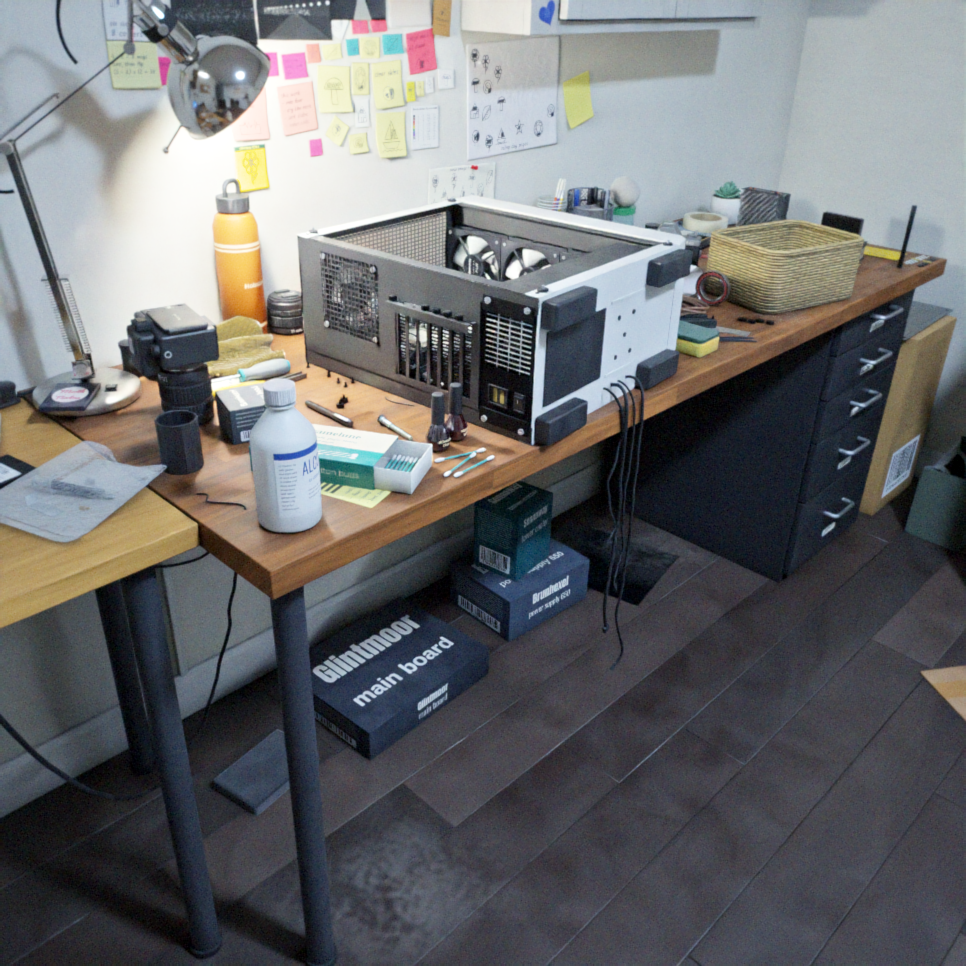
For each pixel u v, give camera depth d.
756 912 1.475
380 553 2.098
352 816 1.624
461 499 1.157
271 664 1.951
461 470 1.174
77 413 1.281
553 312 1.143
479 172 1.898
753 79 2.515
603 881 1.520
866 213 2.668
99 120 1.326
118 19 1.294
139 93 1.353
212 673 1.840
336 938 1.418
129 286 1.446
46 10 1.228
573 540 2.442
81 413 1.282
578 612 2.165
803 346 2.036
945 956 1.418
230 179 1.434
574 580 2.153
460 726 1.826
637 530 2.495
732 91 2.463
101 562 0.978
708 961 1.399
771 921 1.462
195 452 1.145
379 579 2.108
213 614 1.806
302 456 0.992
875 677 1.987
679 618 2.154
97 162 1.344
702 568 2.341
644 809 1.654
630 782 1.709
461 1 1.714
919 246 2.596
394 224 1.546
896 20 2.449
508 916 1.458
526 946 1.414
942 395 2.687
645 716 1.863
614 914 1.466
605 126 2.137
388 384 1.380
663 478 2.439
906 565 2.377
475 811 1.642
